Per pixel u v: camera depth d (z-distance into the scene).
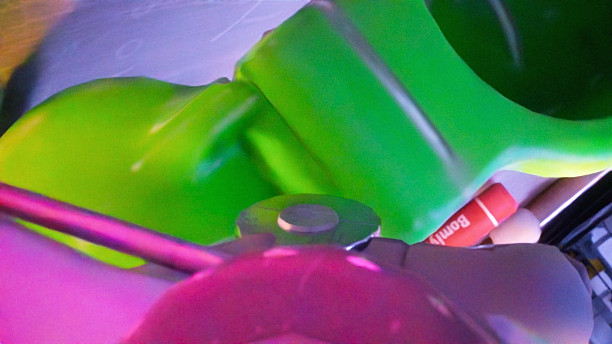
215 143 0.149
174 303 0.059
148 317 0.059
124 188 0.148
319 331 0.057
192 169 0.148
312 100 0.142
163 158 0.148
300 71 0.141
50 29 0.160
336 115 0.142
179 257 0.071
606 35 0.185
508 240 0.811
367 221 0.124
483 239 0.891
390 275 0.057
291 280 0.057
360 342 0.056
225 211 0.149
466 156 0.148
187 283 0.059
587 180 0.827
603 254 5.395
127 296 0.065
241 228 0.123
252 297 0.058
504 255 0.118
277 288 0.058
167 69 0.198
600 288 5.226
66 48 0.168
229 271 0.058
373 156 0.143
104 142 0.152
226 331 0.058
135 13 0.172
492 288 0.115
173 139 0.148
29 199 0.074
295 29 0.142
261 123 0.150
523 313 0.114
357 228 0.123
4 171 0.156
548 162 0.155
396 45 0.147
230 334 0.058
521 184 0.726
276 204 0.129
